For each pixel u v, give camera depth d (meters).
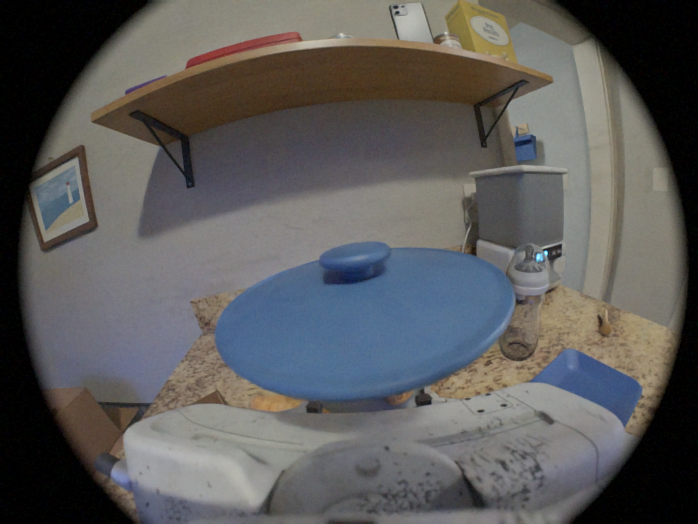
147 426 0.053
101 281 0.482
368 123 0.524
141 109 0.255
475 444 0.060
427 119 0.542
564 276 1.258
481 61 0.303
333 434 0.080
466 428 0.070
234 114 0.425
